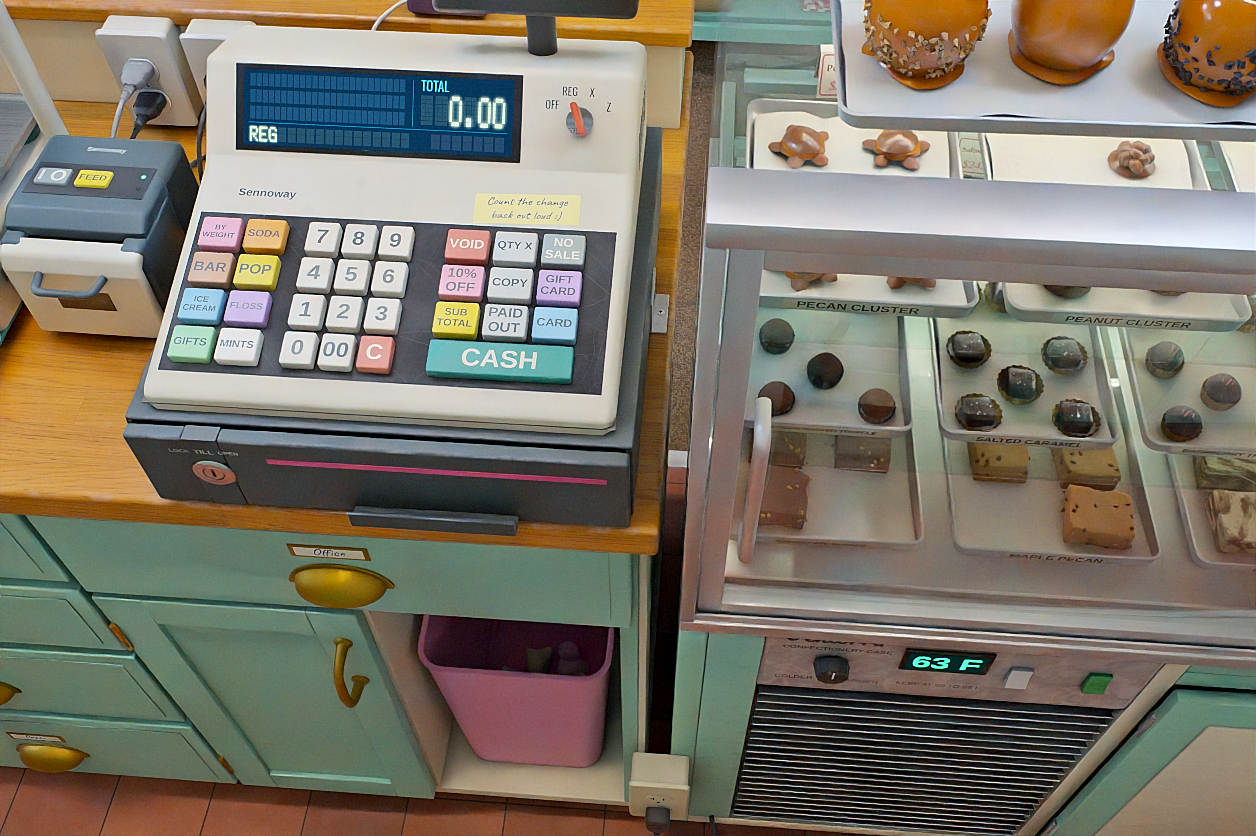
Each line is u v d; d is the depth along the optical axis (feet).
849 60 2.453
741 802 5.130
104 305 3.443
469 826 5.680
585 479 2.971
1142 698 3.927
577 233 3.138
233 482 3.120
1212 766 4.191
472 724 5.033
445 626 4.909
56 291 3.299
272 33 3.385
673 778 4.630
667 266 3.791
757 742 4.553
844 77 2.463
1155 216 2.227
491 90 3.192
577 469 2.940
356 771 5.190
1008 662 3.781
